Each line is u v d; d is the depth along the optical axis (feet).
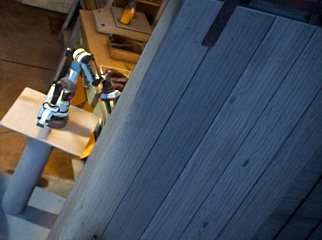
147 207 9.403
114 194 9.183
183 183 9.219
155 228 9.668
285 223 10.347
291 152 9.144
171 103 8.407
